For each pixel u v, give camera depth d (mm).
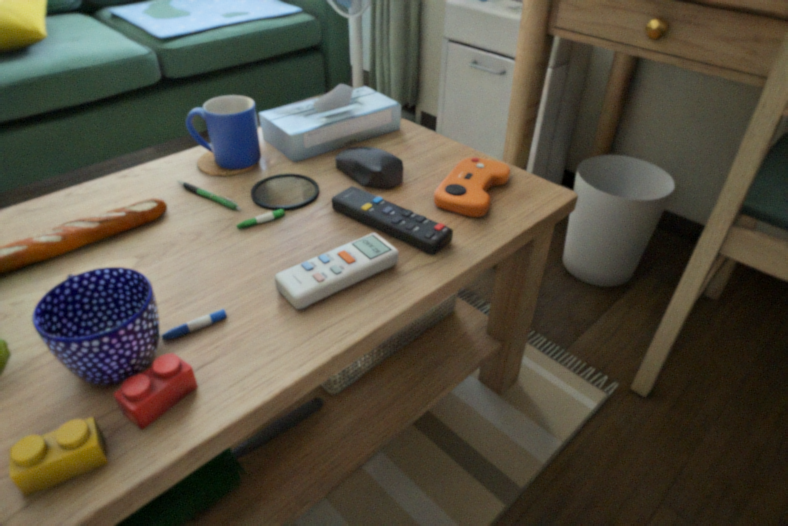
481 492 923
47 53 1397
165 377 500
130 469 462
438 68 1957
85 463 452
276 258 699
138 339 509
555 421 1040
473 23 1447
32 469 429
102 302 569
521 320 970
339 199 776
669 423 1048
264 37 1710
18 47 1378
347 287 656
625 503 918
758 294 1358
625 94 1456
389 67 1994
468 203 772
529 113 1145
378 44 1952
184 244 720
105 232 716
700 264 927
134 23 1648
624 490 937
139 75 1498
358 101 1000
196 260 693
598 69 1529
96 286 558
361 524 877
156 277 665
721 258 1150
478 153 948
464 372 953
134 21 1656
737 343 1222
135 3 1876
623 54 1384
